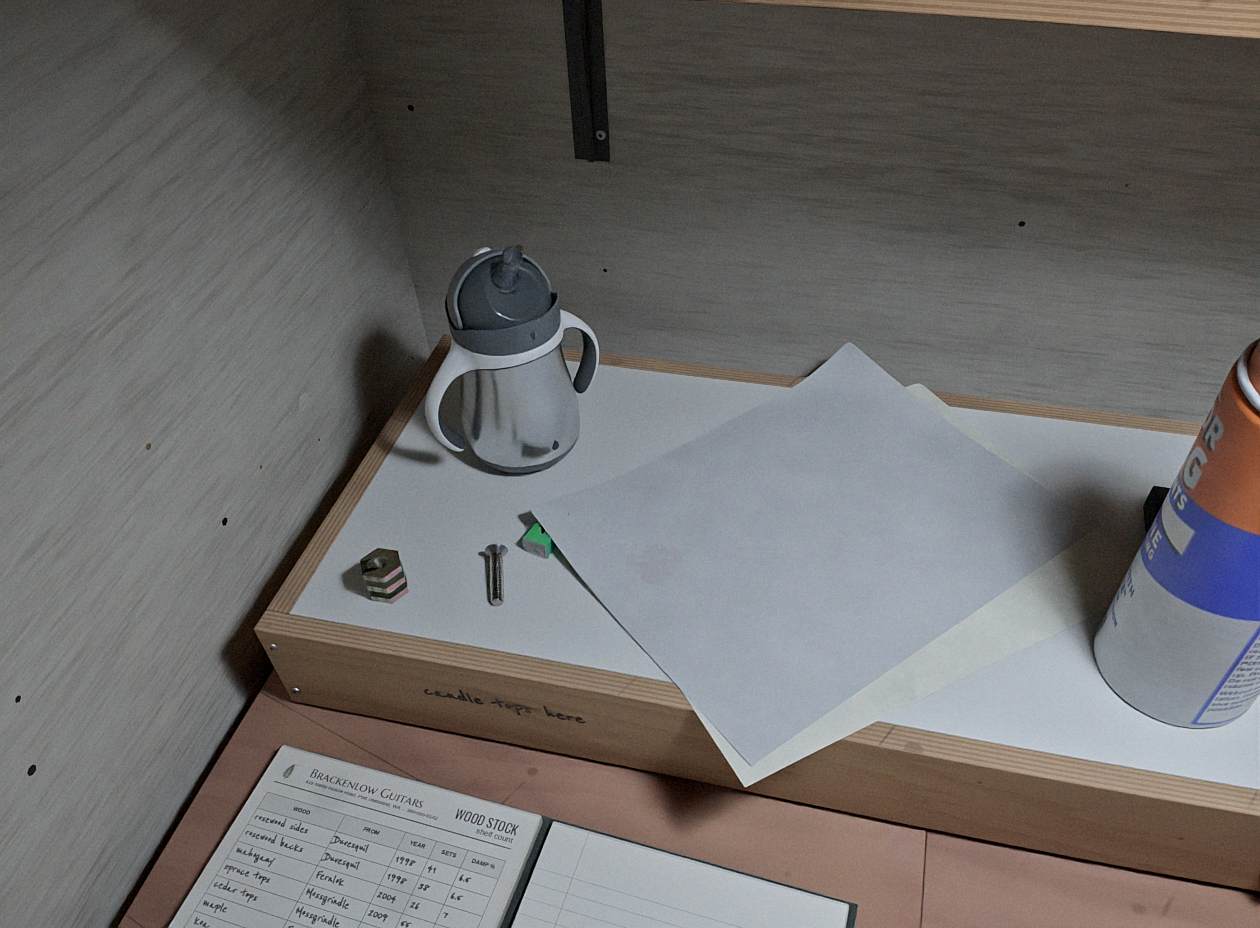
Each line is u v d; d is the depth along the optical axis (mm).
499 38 650
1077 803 511
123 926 546
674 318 778
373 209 736
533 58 654
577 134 683
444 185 743
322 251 678
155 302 527
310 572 613
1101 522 619
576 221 736
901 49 594
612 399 720
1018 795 518
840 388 714
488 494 656
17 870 494
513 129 695
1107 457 660
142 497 542
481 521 638
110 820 559
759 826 576
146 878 600
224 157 562
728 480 655
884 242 688
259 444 642
